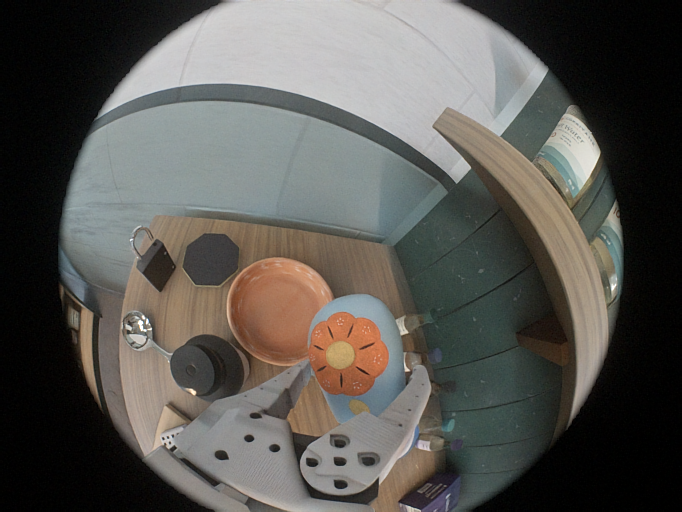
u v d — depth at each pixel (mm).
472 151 93
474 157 93
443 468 137
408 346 310
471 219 268
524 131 125
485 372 193
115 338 328
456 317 280
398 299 367
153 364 105
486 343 211
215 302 204
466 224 278
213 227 260
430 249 356
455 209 301
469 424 169
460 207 290
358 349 81
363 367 76
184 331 159
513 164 64
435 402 254
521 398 105
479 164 94
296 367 88
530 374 112
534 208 56
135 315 110
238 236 277
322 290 277
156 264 140
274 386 67
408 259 414
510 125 149
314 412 180
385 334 89
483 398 174
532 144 120
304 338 232
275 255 293
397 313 344
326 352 83
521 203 64
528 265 164
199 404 115
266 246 294
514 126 141
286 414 62
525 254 169
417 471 135
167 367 117
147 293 145
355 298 106
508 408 117
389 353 83
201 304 191
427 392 59
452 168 315
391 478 122
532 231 68
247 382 168
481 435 130
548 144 52
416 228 397
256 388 63
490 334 209
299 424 161
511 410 109
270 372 190
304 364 93
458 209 294
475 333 236
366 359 78
